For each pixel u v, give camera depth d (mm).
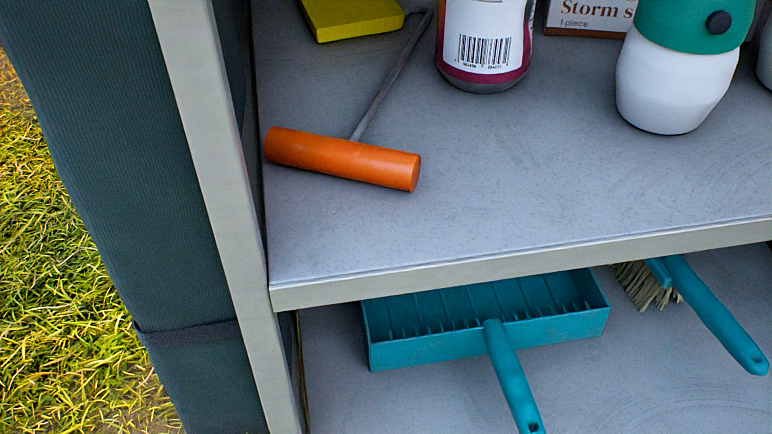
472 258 338
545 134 410
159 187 448
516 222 355
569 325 651
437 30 430
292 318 710
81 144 415
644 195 370
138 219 467
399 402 624
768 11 521
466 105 432
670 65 367
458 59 421
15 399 745
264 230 383
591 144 403
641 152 397
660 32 361
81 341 807
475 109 429
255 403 669
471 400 625
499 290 715
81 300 842
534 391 632
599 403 623
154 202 458
